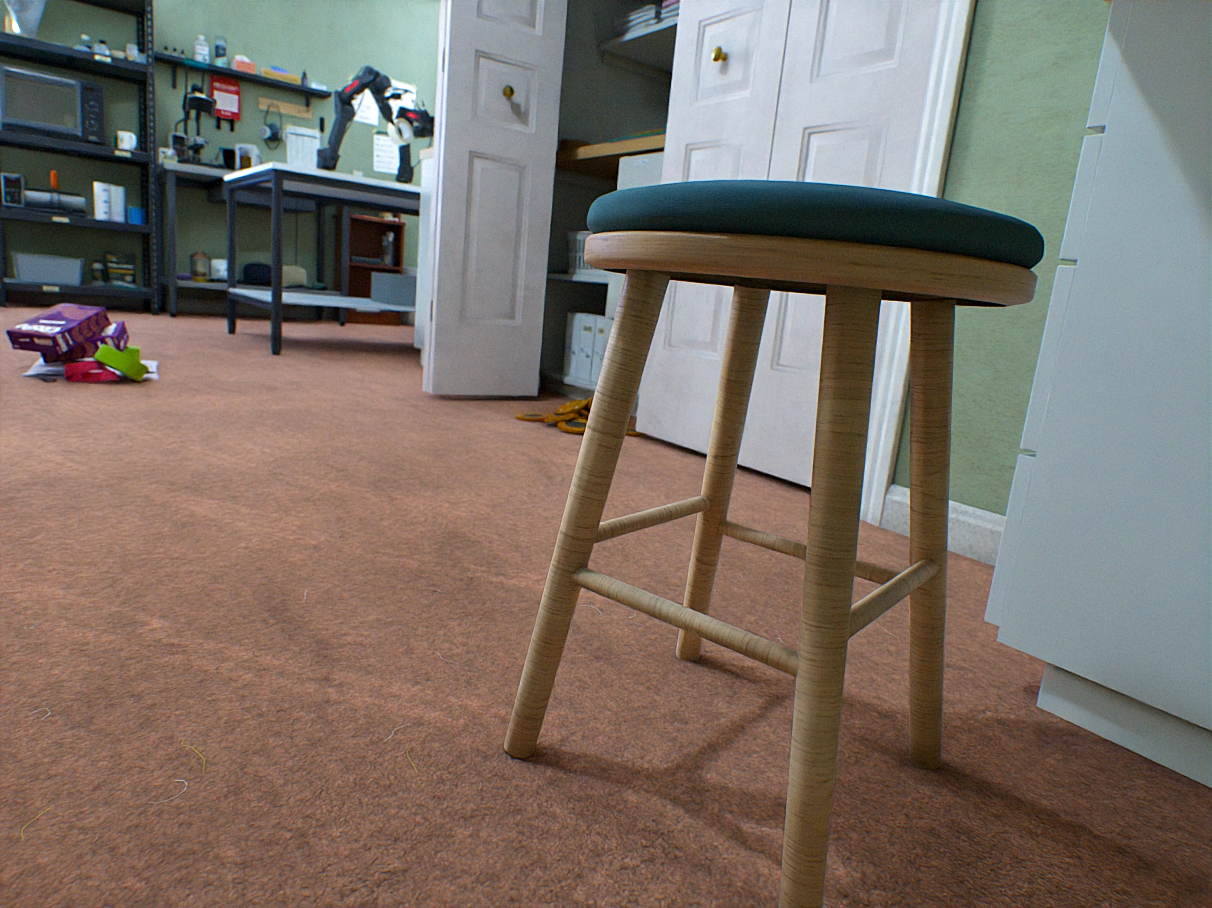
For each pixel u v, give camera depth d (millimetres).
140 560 964
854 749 698
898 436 1425
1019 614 802
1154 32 684
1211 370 662
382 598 921
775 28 1661
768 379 1720
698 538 788
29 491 1183
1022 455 796
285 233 5290
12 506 1111
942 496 622
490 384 2508
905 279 430
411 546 1106
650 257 475
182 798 552
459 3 2200
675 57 1921
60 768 571
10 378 2096
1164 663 699
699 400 1904
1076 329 746
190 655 749
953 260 434
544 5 2325
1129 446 714
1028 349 1234
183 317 4557
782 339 1692
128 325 3793
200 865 493
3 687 666
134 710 651
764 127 1698
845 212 421
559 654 625
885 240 428
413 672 757
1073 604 759
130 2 4370
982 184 1283
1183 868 581
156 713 650
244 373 2596
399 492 1372
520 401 2571
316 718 665
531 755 642
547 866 521
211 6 4756
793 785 481
